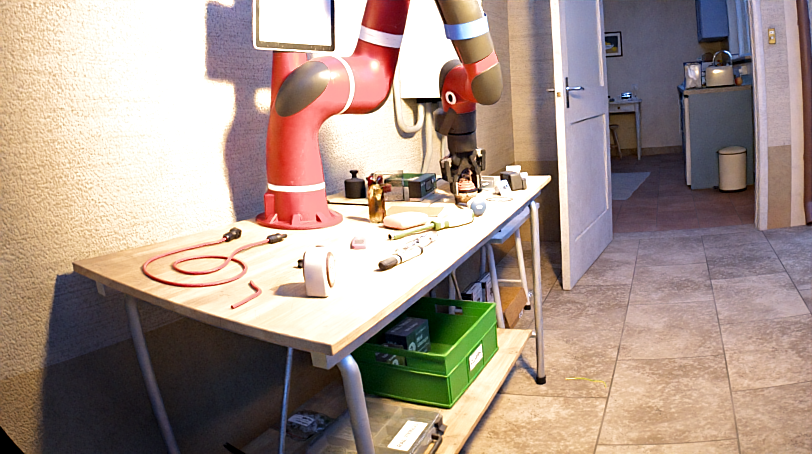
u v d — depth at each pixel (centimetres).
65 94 83.3
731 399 146.6
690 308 233.1
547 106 388.7
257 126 141.4
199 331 104.6
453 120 148.7
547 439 137.3
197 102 120.3
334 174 175.4
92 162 87.2
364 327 68.5
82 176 84.0
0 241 61.5
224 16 133.0
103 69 93.7
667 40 802.1
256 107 142.0
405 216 124.3
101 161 89.6
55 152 78.7
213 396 101.6
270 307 70.6
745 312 217.4
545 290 278.1
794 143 347.6
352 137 189.4
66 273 74.1
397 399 127.5
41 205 72.7
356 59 137.8
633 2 819.3
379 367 129.5
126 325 84.6
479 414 121.0
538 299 179.5
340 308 72.9
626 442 131.5
